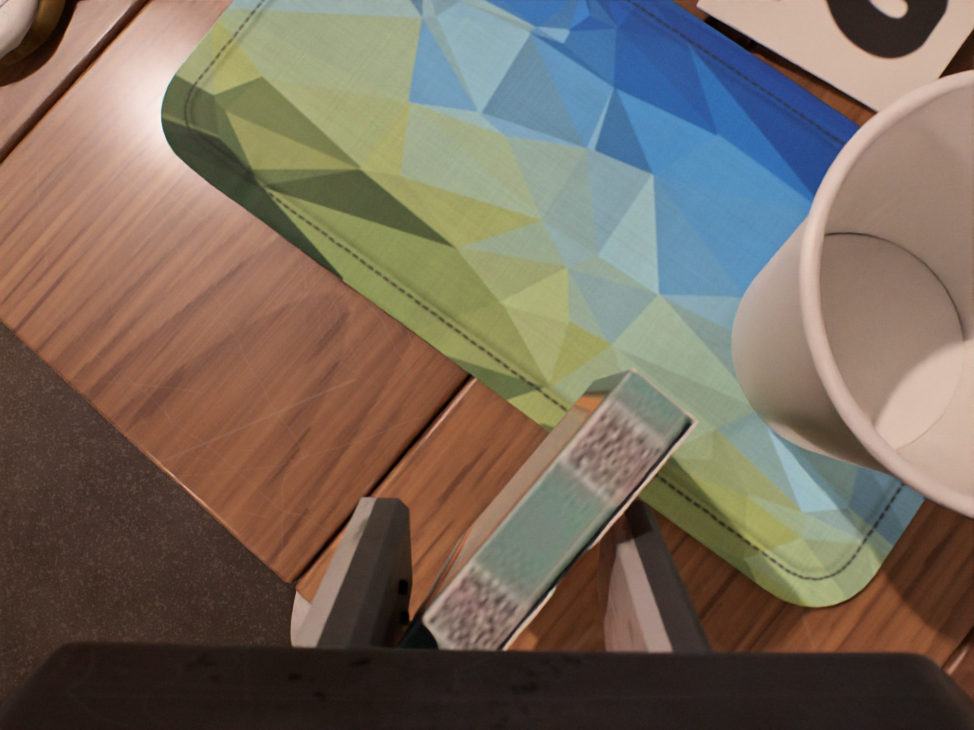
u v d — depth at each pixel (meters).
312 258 0.222
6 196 0.226
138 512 0.963
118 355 0.220
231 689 0.073
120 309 0.222
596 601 0.209
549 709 0.071
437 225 0.219
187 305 0.221
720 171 0.218
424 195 0.220
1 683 0.944
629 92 0.222
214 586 0.951
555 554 0.118
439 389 0.217
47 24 0.227
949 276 0.201
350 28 0.226
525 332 0.215
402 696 0.072
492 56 0.224
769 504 0.208
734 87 0.221
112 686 0.073
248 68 0.226
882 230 0.203
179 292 0.222
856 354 0.203
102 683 0.074
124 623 0.949
